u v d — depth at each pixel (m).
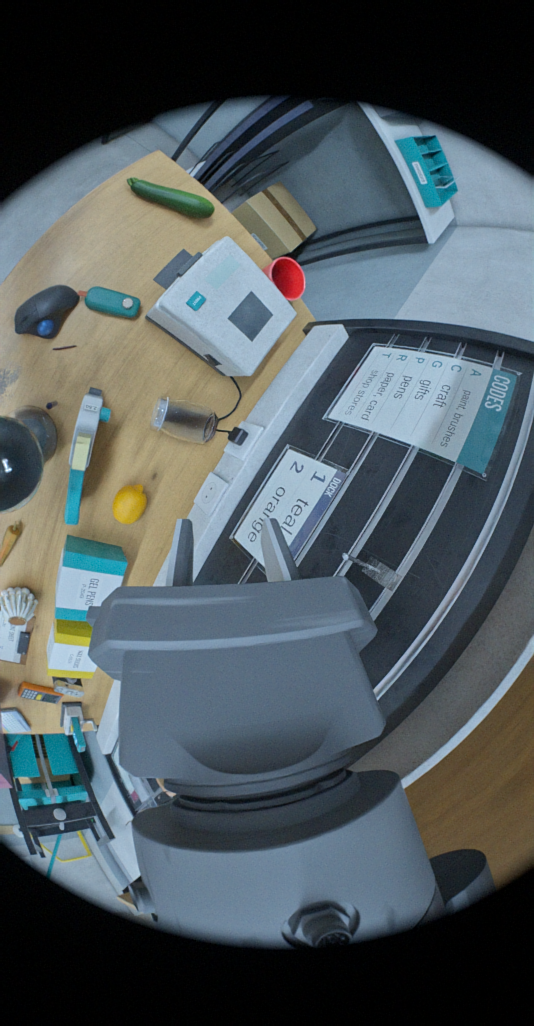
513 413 0.258
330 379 0.486
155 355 0.408
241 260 0.295
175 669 0.064
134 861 0.415
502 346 0.268
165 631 0.070
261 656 0.073
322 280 0.757
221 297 0.321
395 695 0.261
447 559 0.279
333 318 0.624
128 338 0.354
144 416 0.460
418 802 0.150
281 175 0.487
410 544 0.314
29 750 0.560
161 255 0.287
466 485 0.286
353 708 0.062
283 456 0.495
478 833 0.052
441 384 0.338
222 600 0.084
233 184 0.556
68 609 0.438
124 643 0.064
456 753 0.184
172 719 0.052
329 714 0.060
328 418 0.458
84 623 0.532
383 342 0.433
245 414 0.624
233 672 0.067
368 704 0.063
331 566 0.372
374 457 0.380
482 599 0.239
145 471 0.520
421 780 0.193
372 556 0.340
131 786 0.498
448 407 0.323
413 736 0.256
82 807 0.483
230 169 0.381
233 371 0.458
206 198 0.239
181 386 0.481
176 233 0.270
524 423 0.255
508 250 0.294
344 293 0.641
